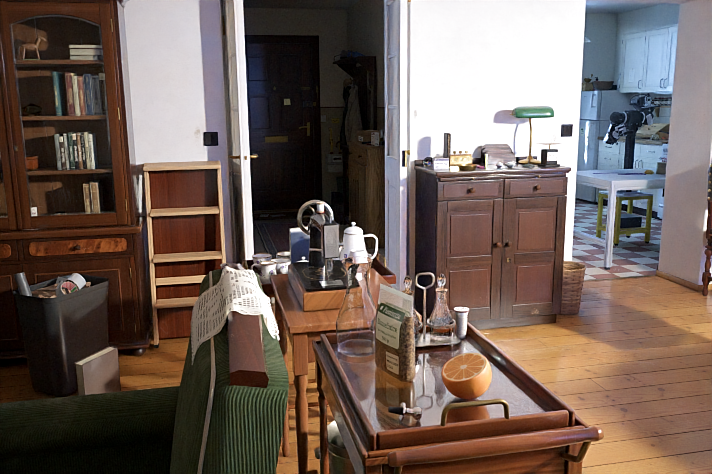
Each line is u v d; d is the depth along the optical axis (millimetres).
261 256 2877
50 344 3052
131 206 3496
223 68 4084
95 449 1627
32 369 3149
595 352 3601
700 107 4604
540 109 3982
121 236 3467
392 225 4240
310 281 2116
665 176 5442
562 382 3225
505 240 3857
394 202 4142
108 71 3347
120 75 3362
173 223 3815
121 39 3384
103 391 2083
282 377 1062
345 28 8170
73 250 3426
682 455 2552
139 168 3771
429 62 4003
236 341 1113
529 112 3976
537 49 4129
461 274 3844
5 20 3207
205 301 1442
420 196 4017
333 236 2043
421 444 1182
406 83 3807
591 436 1129
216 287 1490
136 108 3706
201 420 1044
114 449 1637
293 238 2750
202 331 1263
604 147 8350
